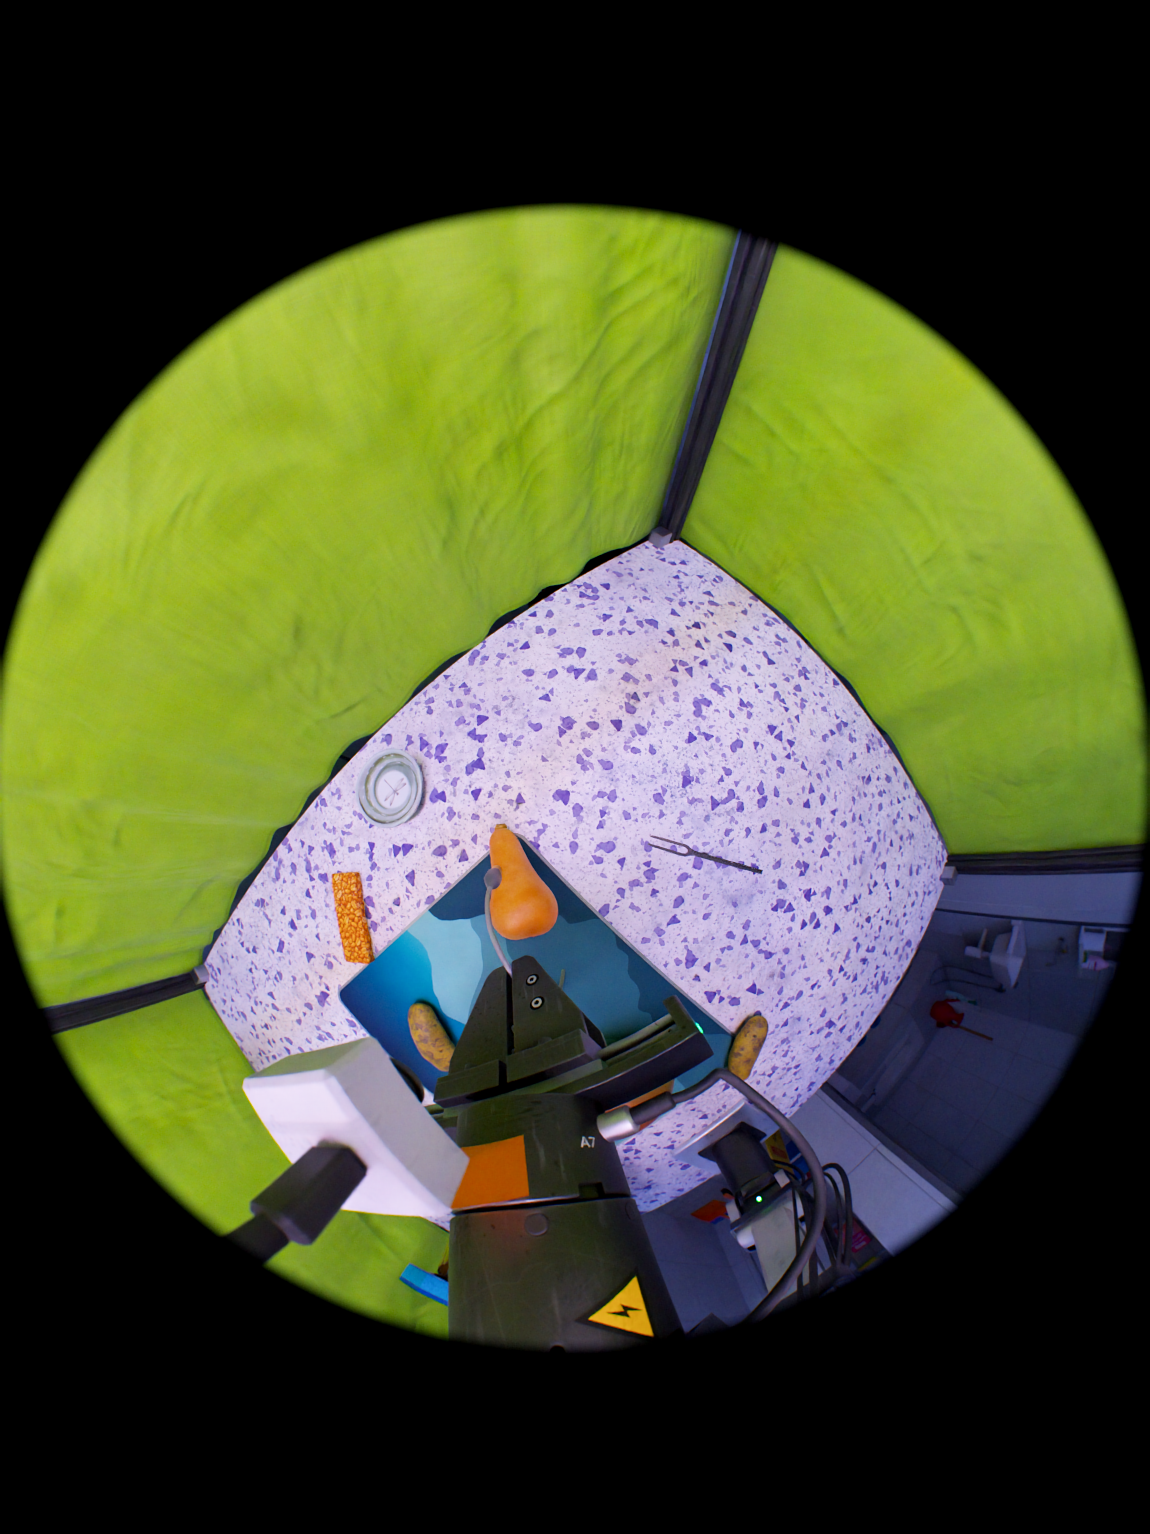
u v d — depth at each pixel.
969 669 0.176
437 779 0.337
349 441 0.090
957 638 0.175
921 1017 0.819
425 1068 0.259
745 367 0.120
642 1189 0.207
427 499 0.166
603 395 0.156
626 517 0.355
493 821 0.329
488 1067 0.085
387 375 0.063
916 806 0.340
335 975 0.282
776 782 0.343
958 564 0.120
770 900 0.313
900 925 0.299
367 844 0.320
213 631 0.111
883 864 0.320
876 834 0.330
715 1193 0.720
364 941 0.281
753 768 0.346
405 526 0.175
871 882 0.315
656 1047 0.075
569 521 0.290
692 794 0.338
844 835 0.330
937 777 0.297
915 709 0.286
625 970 0.295
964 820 0.271
